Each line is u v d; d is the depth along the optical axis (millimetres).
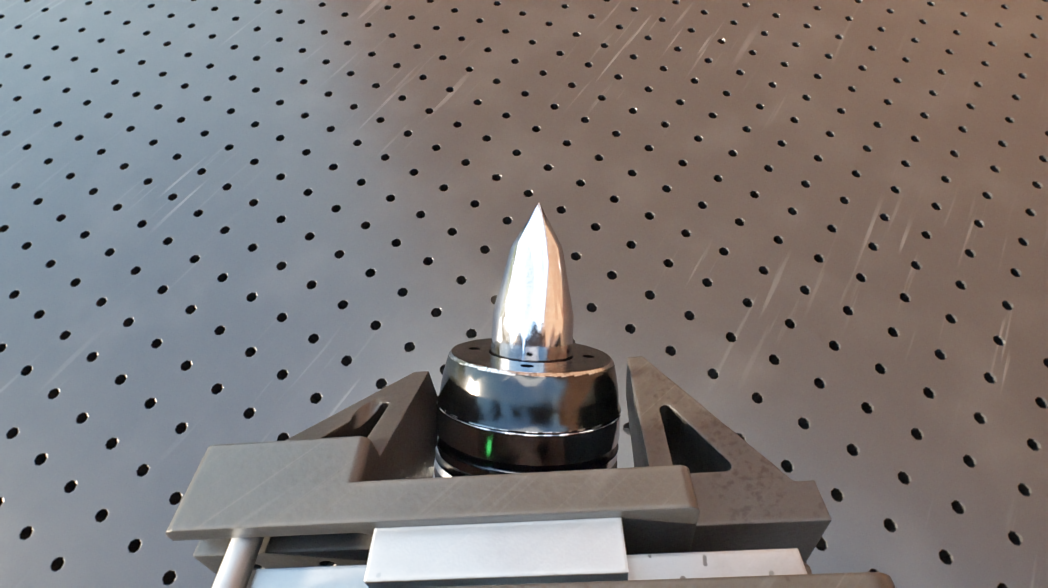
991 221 331
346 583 86
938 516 255
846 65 398
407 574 81
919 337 297
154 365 300
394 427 113
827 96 383
